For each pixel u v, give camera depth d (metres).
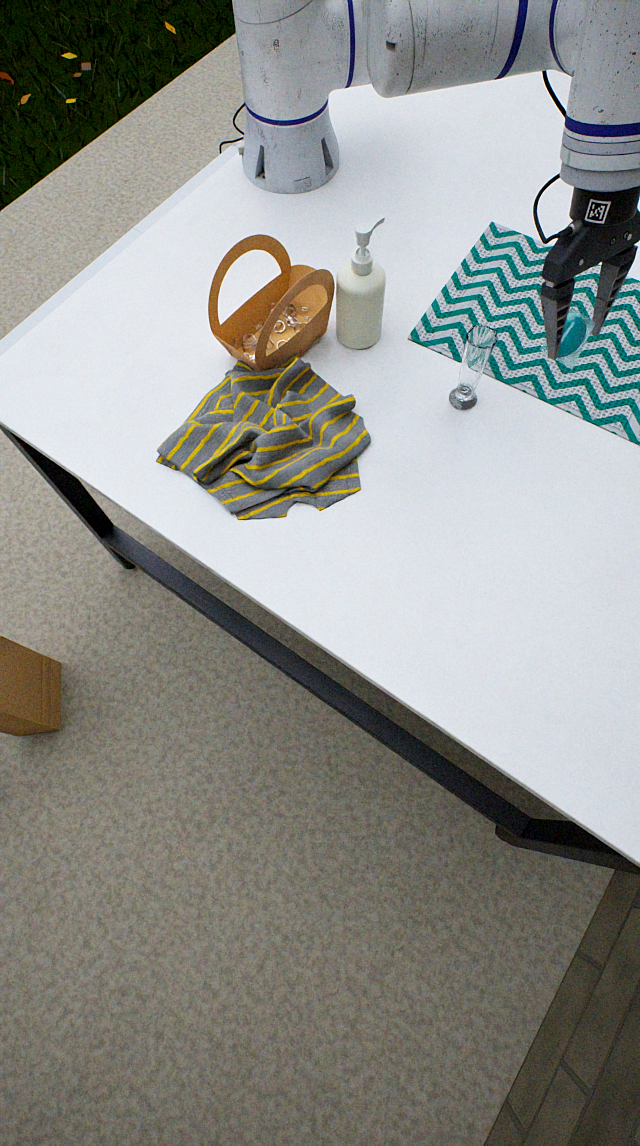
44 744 1.435
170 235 1.069
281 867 1.322
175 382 0.938
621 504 0.840
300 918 1.282
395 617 0.780
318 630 0.775
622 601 0.783
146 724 1.450
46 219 2.165
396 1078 1.170
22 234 2.136
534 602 0.785
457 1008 1.213
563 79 1.232
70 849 1.343
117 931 1.278
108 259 1.053
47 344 0.974
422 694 0.741
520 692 0.739
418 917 1.279
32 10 2.997
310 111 1.004
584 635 0.766
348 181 1.118
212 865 1.326
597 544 0.816
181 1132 1.143
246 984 1.236
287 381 0.892
